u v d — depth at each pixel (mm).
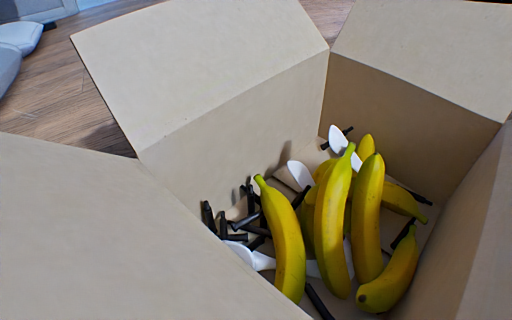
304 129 430
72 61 865
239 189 373
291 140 415
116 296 84
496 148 221
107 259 98
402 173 382
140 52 237
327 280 271
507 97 241
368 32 338
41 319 60
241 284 133
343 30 359
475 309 114
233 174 344
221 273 133
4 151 118
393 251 314
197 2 275
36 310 61
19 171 112
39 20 1448
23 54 950
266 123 342
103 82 217
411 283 256
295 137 420
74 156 162
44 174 123
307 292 282
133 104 227
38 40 1089
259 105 313
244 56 290
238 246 176
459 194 281
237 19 296
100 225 116
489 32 255
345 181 287
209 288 117
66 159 152
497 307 110
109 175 167
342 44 358
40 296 66
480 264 132
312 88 385
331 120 437
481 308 113
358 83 363
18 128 581
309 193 319
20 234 81
